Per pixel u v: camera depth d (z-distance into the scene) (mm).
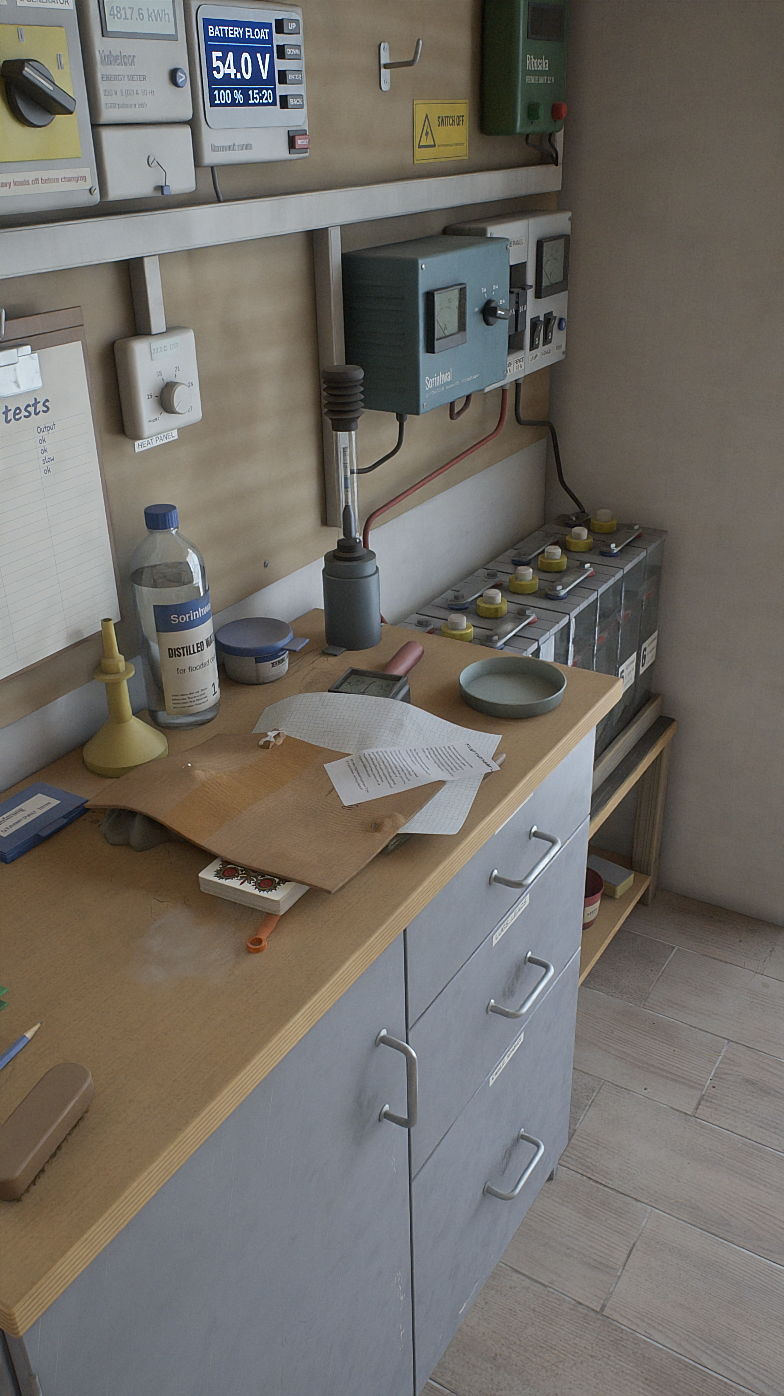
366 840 1039
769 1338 1523
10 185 900
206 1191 850
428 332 1417
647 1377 1480
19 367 1005
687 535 2054
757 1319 1547
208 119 1140
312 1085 958
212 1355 915
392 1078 1096
